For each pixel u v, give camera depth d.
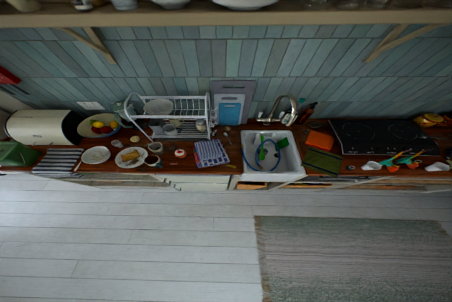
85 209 1.603
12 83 0.836
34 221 1.540
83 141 1.059
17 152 0.875
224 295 1.201
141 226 1.500
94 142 1.052
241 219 1.525
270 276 1.259
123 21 0.438
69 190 1.728
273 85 0.863
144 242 1.420
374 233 1.431
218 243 1.407
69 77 0.839
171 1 0.403
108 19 0.435
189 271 1.291
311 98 0.956
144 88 0.902
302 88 0.883
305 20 0.429
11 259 1.357
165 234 1.456
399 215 1.527
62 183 1.779
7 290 1.236
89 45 0.610
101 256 1.361
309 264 1.302
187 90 0.910
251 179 1.030
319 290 1.205
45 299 1.202
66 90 0.928
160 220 1.530
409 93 0.903
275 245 1.387
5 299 1.205
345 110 1.060
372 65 0.738
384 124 1.032
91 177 1.257
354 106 1.018
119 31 0.617
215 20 0.432
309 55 0.696
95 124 0.990
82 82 0.867
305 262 1.311
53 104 1.055
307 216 1.533
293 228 1.465
